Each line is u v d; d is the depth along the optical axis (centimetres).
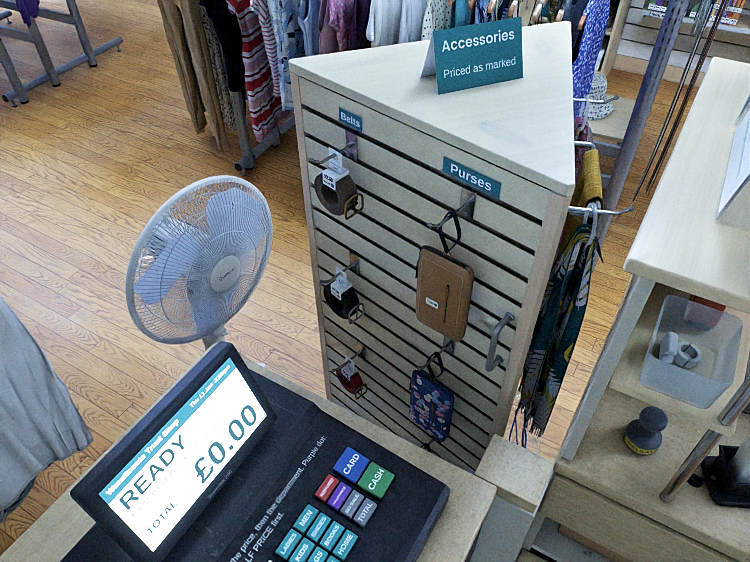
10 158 324.1
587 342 231.0
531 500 90.9
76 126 347.7
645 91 203.1
